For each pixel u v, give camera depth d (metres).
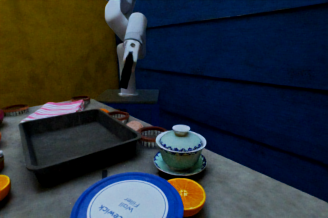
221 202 0.328
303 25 0.786
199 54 1.193
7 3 1.266
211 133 1.283
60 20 1.479
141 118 1.880
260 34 0.911
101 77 1.814
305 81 0.822
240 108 1.080
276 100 0.931
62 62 1.564
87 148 0.501
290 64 0.848
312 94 0.821
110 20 0.757
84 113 0.650
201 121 1.313
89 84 1.756
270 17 0.866
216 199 0.334
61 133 0.590
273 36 0.873
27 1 1.327
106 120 0.615
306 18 0.775
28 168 0.337
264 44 0.908
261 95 0.978
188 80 1.318
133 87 1.217
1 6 1.252
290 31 0.822
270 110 0.962
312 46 0.780
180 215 0.189
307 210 0.311
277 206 0.319
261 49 0.922
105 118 0.620
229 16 0.993
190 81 1.307
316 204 0.323
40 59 1.460
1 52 1.307
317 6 0.744
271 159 1.021
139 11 1.510
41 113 0.744
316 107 0.821
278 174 1.011
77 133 0.590
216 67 1.125
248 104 1.040
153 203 0.206
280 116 0.933
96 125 0.651
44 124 0.584
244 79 1.017
